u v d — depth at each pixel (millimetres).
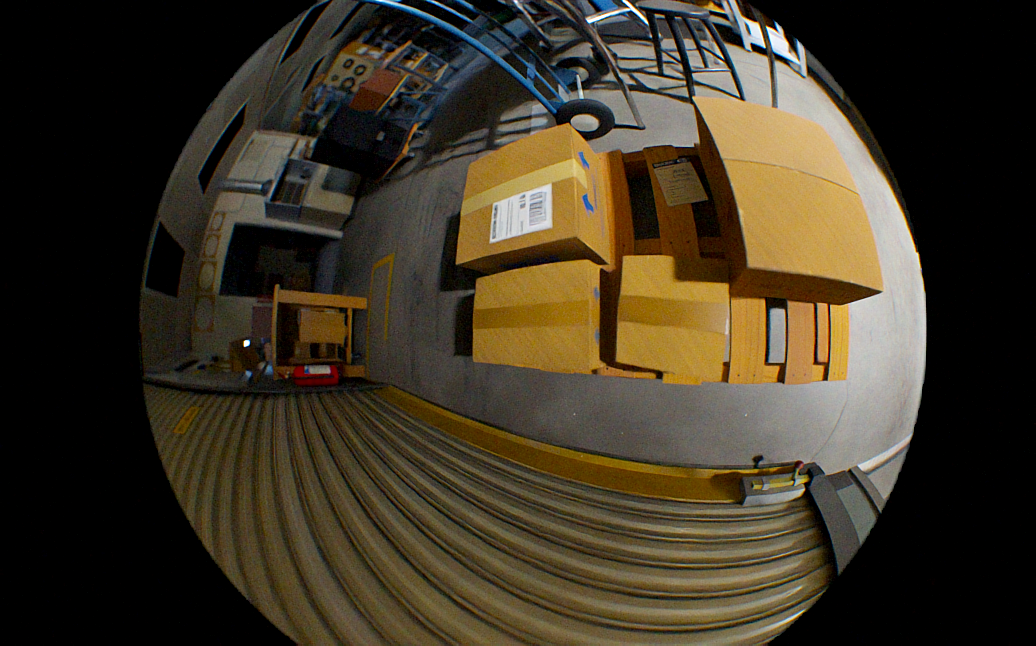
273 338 1031
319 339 1493
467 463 644
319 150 946
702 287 348
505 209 503
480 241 543
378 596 124
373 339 1607
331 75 1087
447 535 336
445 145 1263
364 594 116
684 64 293
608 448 661
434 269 1159
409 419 953
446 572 233
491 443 798
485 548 308
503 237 501
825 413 264
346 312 1673
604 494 496
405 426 857
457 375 1027
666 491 457
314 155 968
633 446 620
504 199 506
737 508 297
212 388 342
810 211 146
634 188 635
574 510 445
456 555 283
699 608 88
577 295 469
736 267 301
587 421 705
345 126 957
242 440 285
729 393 482
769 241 206
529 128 872
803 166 128
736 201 231
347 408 915
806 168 124
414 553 261
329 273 3181
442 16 1450
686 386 553
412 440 750
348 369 1603
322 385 1198
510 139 932
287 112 1312
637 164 545
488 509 442
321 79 1066
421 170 1401
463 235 577
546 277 508
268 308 1208
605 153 562
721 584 118
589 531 362
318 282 4227
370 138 1184
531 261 563
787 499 214
